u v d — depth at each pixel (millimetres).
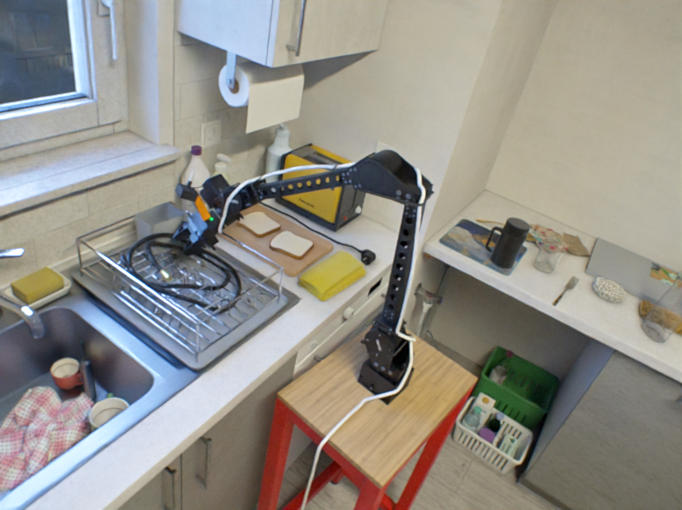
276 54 1120
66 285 1195
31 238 1175
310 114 1733
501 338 2431
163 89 1310
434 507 1882
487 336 2471
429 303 1940
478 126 1618
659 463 1579
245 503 1540
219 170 1534
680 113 1677
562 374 2323
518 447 2152
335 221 1616
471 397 2200
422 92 1478
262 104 1304
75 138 1293
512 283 1601
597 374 1593
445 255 1682
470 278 2394
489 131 1775
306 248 1489
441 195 1622
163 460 911
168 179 1464
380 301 1779
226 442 1196
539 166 2009
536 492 1992
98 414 1076
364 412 1146
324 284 1360
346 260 1465
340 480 1901
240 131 1638
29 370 1161
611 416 1609
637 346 1453
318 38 1223
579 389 1763
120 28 1257
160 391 1016
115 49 1195
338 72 1607
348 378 1220
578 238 1919
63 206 1209
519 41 1568
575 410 1674
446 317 2564
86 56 1214
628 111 1760
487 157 1941
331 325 1450
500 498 1964
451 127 1472
